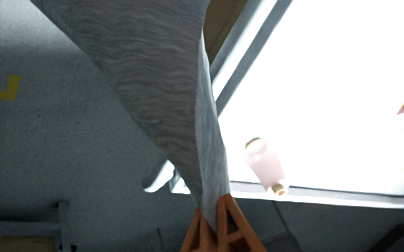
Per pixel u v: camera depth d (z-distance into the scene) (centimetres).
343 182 95.7
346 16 63.0
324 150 84.9
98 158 193.4
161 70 12.3
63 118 172.3
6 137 170.7
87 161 192.7
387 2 63.5
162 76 12.2
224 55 53.7
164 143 11.5
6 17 137.8
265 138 77.1
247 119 72.3
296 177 88.9
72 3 14.3
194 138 11.1
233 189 81.7
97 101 171.2
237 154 78.0
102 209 219.4
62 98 165.5
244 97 68.6
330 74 70.4
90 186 204.8
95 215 221.2
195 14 14.1
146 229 243.1
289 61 65.9
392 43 69.6
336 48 66.8
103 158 194.3
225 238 9.8
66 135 178.8
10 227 185.5
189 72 12.1
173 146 11.3
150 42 12.8
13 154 177.8
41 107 165.6
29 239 191.3
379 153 91.4
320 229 304.9
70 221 218.7
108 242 241.3
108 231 234.0
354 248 345.3
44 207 205.8
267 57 64.2
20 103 161.7
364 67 71.6
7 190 191.0
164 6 13.9
